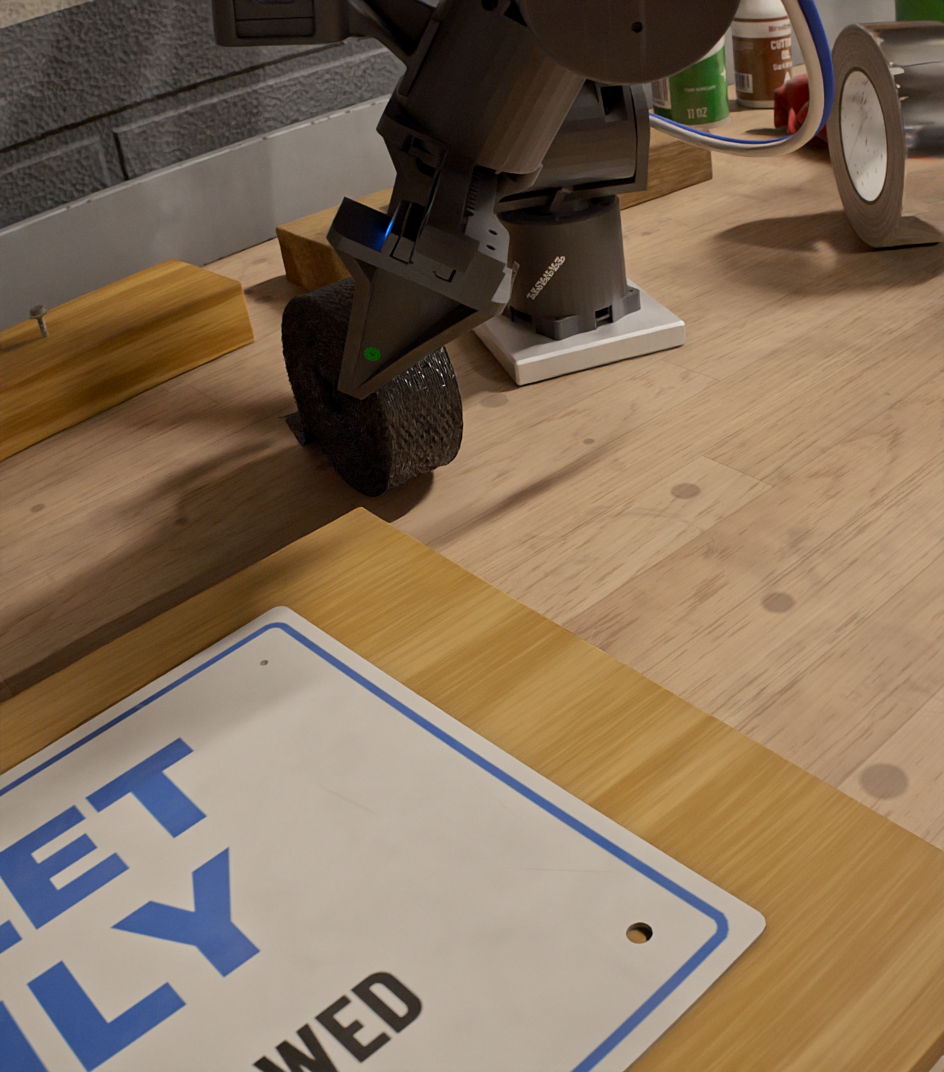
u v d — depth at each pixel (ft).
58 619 1.394
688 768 0.958
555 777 0.973
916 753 1.006
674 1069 0.718
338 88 2.599
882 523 1.317
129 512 1.598
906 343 1.705
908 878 0.819
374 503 1.519
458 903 0.863
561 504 1.452
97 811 0.998
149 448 1.761
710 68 2.829
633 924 0.824
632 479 1.478
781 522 1.350
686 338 1.816
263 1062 0.758
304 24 1.132
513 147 1.198
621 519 1.404
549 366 1.741
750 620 1.206
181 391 1.928
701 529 1.362
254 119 2.495
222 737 1.065
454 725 1.037
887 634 1.151
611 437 1.578
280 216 2.575
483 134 1.179
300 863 0.919
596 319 1.783
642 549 1.345
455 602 1.206
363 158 2.654
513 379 1.758
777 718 1.076
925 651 1.119
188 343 1.971
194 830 0.965
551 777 0.974
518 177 1.286
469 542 1.409
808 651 1.150
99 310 1.995
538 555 1.365
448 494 1.512
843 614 1.190
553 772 0.978
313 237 2.146
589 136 1.543
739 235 2.192
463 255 1.070
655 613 1.241
